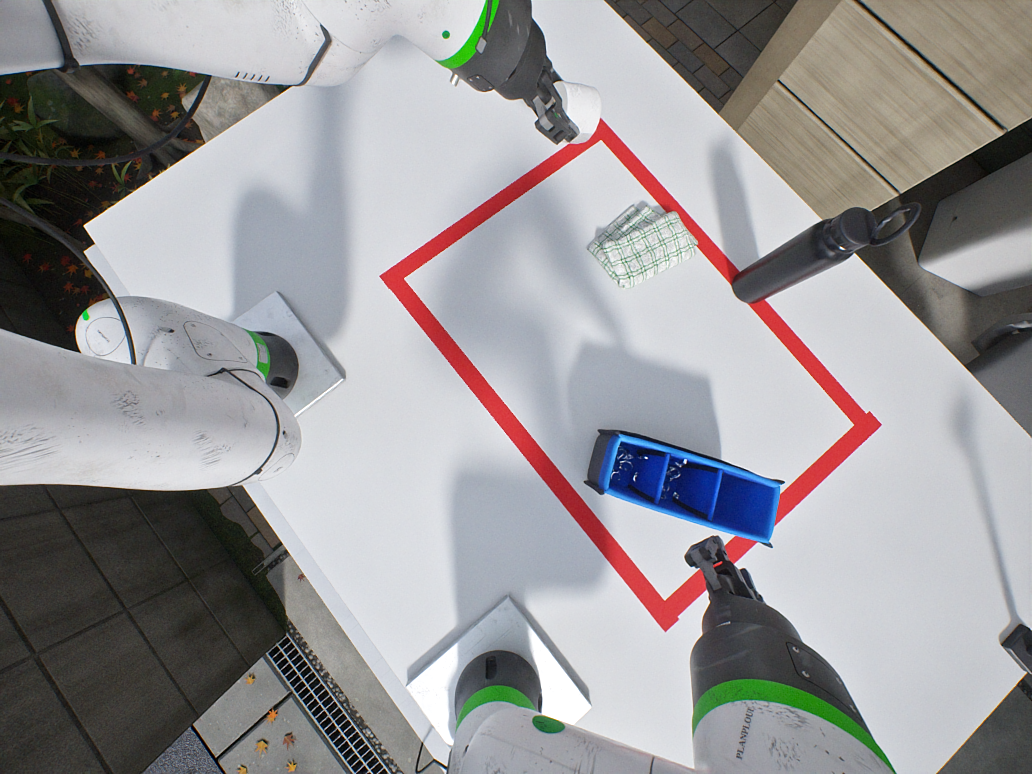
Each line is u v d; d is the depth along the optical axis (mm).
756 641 227
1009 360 1057
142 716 859
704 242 690
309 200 694
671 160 713
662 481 510
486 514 618
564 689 568
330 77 337
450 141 714
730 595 291
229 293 667
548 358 656
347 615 596
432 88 730
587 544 613
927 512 625
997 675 590
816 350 663
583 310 669
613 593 602
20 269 1498
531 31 344
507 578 604
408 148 711
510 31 314
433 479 625
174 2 228
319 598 1364
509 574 605
